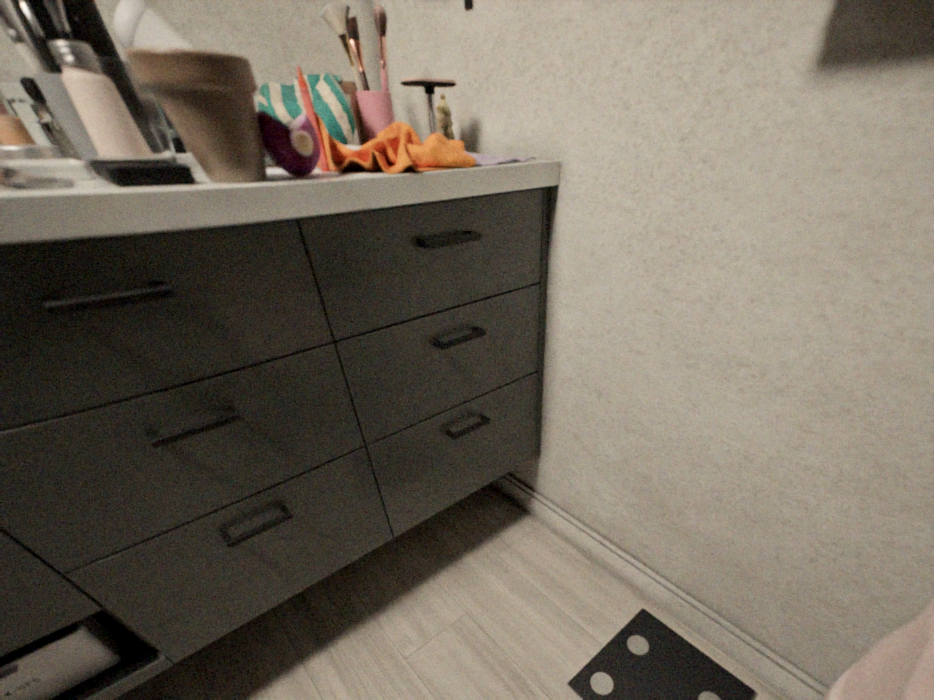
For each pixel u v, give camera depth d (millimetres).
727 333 679
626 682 946
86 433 520
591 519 1179
